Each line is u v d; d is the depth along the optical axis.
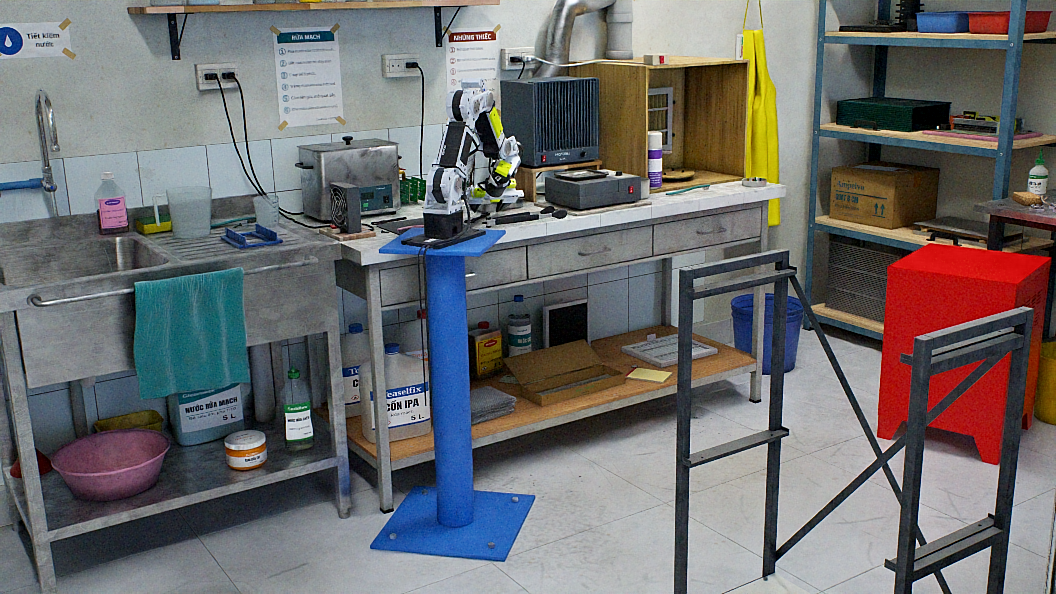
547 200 3.439
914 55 4.542
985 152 3.891
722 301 4.540
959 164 4.448
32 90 2.919
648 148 3.596
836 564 2.818
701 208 3.522
